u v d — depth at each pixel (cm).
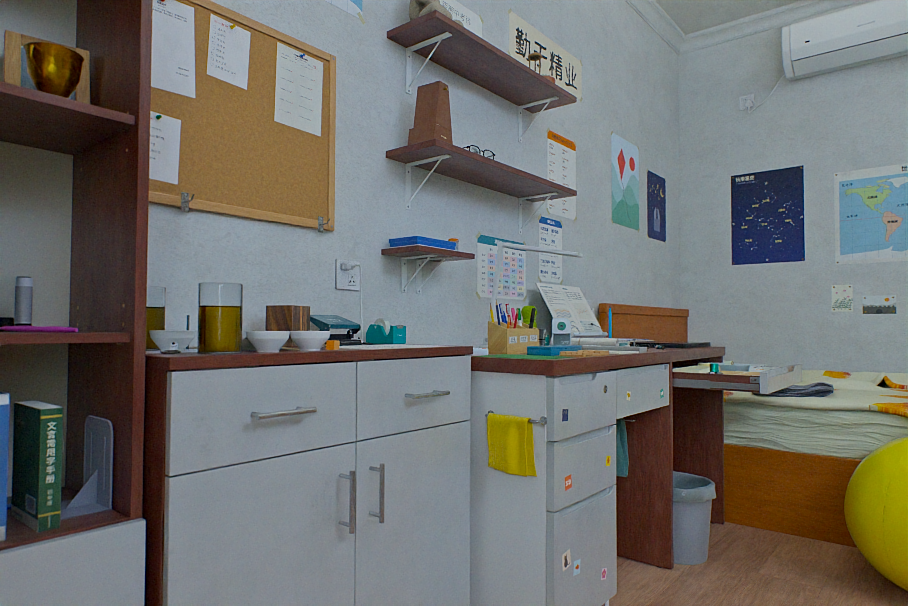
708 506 212.4
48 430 91.7
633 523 214.0
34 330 95.1
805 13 350.1
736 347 370.7
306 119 163.5
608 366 169.1
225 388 104.7
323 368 121.2
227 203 145.2
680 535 210.5
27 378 112.1
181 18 137.1
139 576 96.9
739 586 193.2
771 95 362.0
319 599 119.5
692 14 362.5
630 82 336.6
